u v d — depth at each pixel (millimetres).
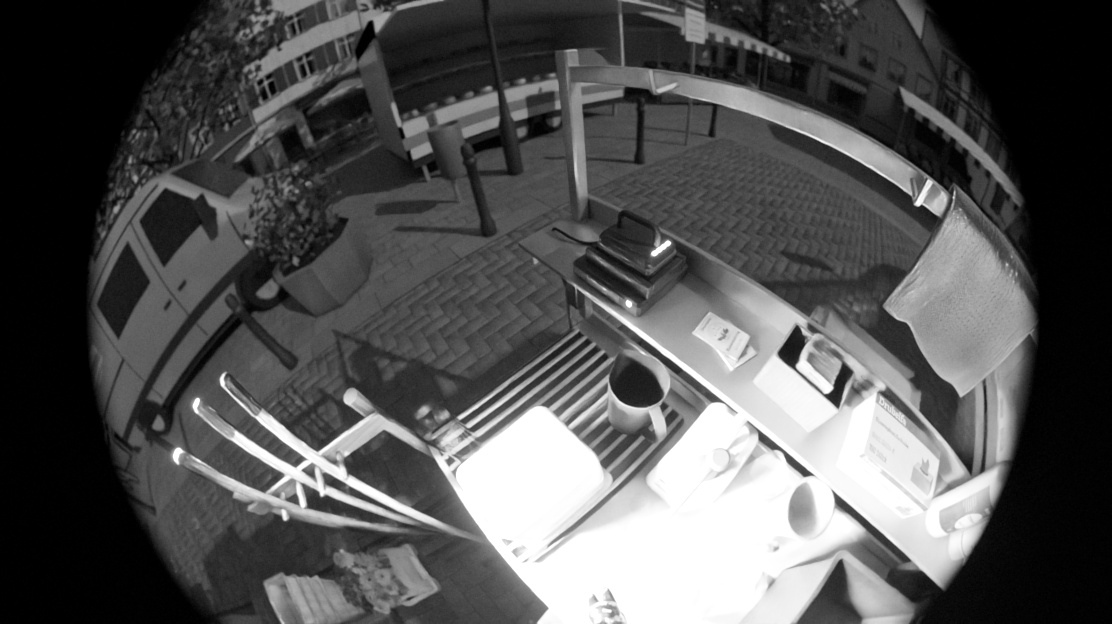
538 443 471
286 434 373
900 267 2009
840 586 233
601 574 484
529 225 2807
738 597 377
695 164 3586
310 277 1955
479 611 871
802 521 428
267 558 793
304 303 2113
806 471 629
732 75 6299
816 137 199
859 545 335
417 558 1014
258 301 2273
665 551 501
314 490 1238
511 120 3141
